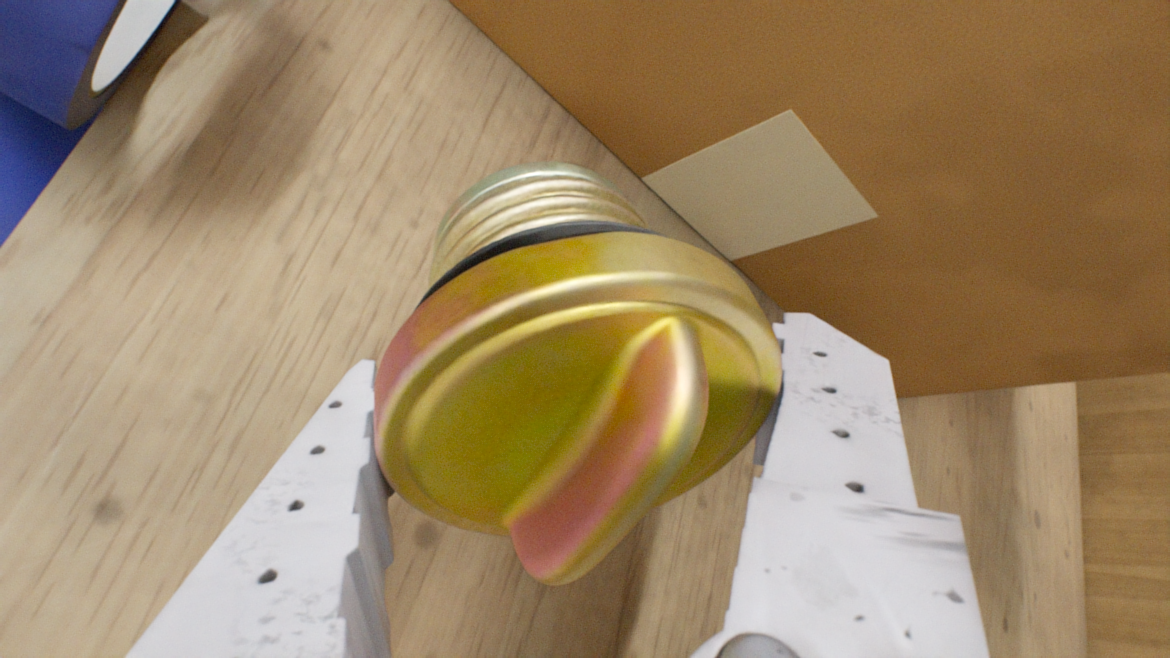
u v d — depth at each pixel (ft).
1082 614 1.444
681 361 0.232
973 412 1.229
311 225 0.481
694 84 0.596
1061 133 0.539
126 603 0.378
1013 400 1.378
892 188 0.637
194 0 0.454
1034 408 1.456
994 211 0.627
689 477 0.327
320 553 0.230
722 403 0.284
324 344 0.474
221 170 0.447
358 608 0.239
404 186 0.535
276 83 0.481
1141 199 0.572
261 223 0.459
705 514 0.707
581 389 0.251
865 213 0.673
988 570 1.160
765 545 0.184
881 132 0.585
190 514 0.405
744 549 0.183
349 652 0.205
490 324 0.229
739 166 0.665
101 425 0.383
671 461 0.233
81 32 0.275
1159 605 1.399
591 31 0.577
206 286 0.430
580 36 0.585
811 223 0.707
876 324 0.834
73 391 0.378
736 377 0.275
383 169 0.526
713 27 0.542
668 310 0.240
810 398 0.297
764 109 0.598
